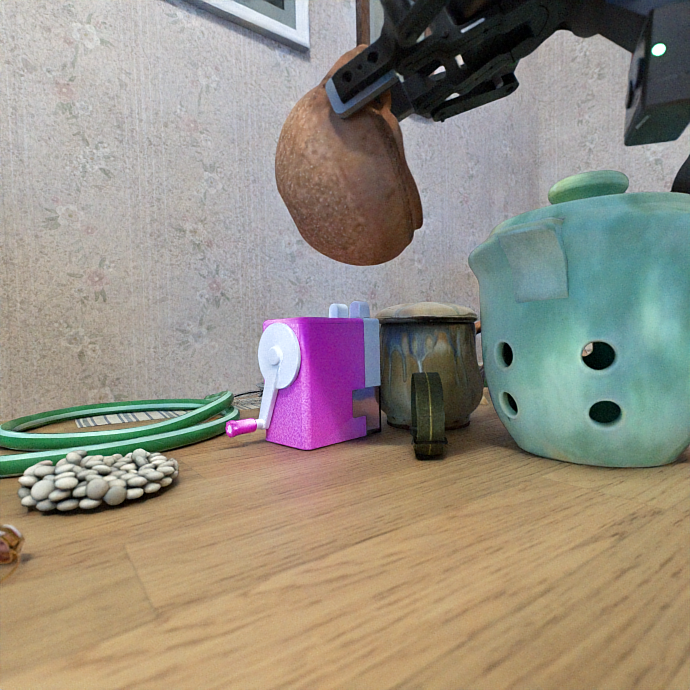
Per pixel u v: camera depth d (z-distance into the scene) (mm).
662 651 129
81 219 641
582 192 335
